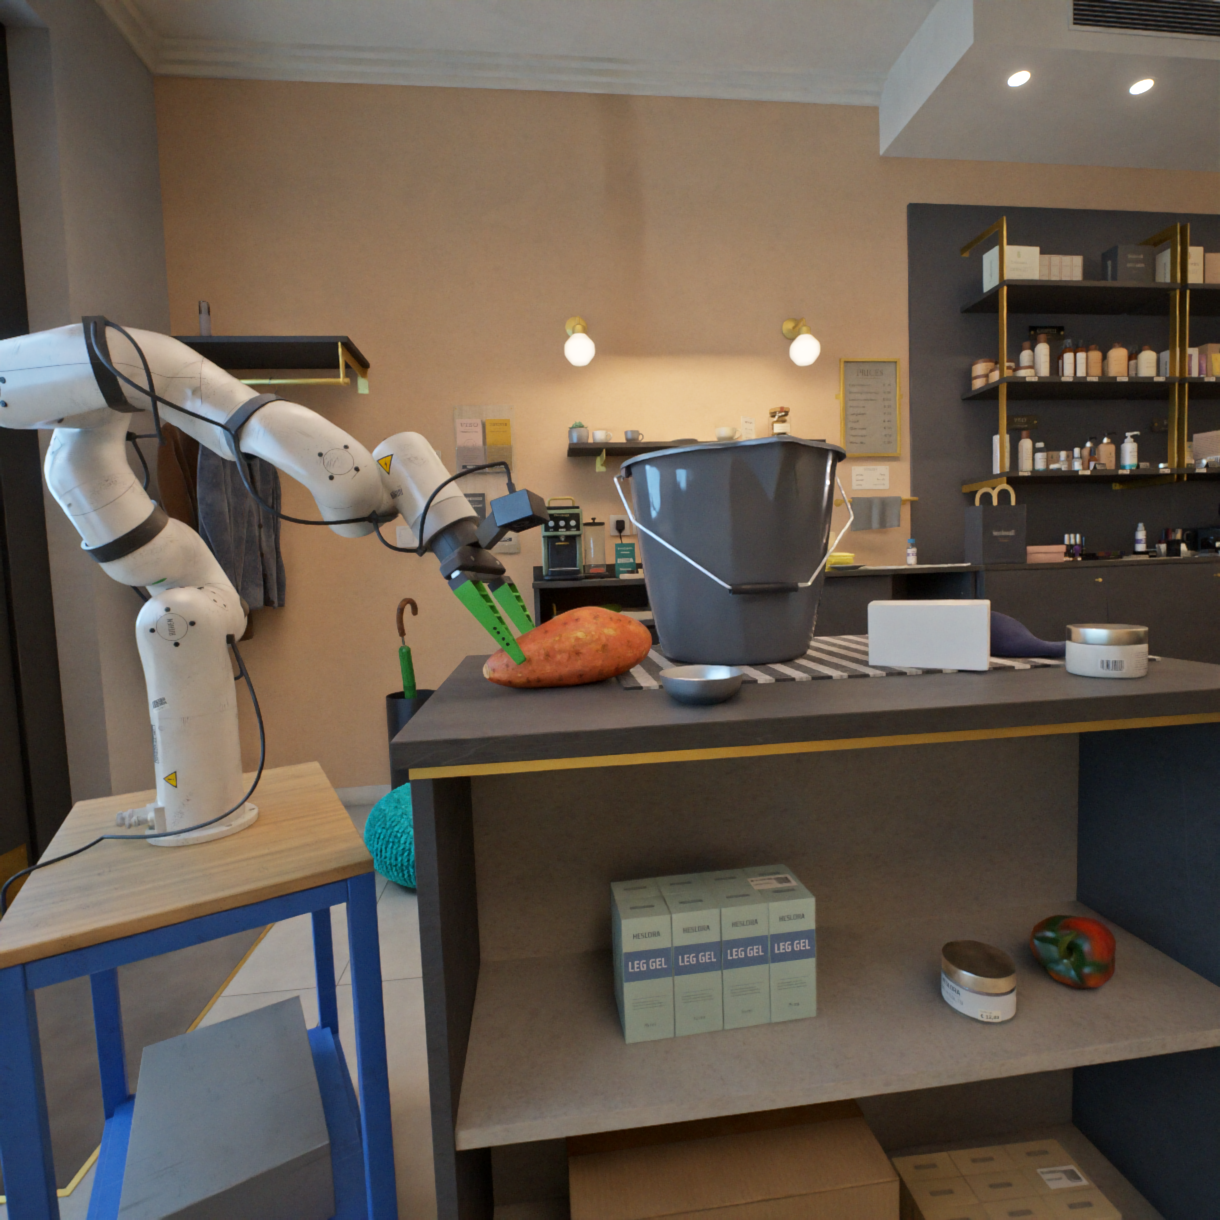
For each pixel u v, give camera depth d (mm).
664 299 2649
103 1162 879
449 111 2511
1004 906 891
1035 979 737
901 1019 682
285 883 674
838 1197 644
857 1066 620
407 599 2300
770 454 739
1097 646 676
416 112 2498
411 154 2505
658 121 2603
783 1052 642
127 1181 726
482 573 756
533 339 2600
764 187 2667
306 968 1533
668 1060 638
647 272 2635
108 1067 952
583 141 2575
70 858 746
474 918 774
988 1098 907
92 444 758
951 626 738
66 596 1958
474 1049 662
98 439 765
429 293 2545
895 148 2664
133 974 1523
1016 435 2837
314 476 660
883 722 568
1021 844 888
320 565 2561
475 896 794
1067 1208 745
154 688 776
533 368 2607
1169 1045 642
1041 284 2512
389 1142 742
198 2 2179
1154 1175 796
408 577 2602
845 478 2782
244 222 2453
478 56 2441
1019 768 881
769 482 754
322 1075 1006
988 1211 746
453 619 2632
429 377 2564
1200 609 2478
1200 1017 665
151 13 2213
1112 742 836
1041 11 2138
